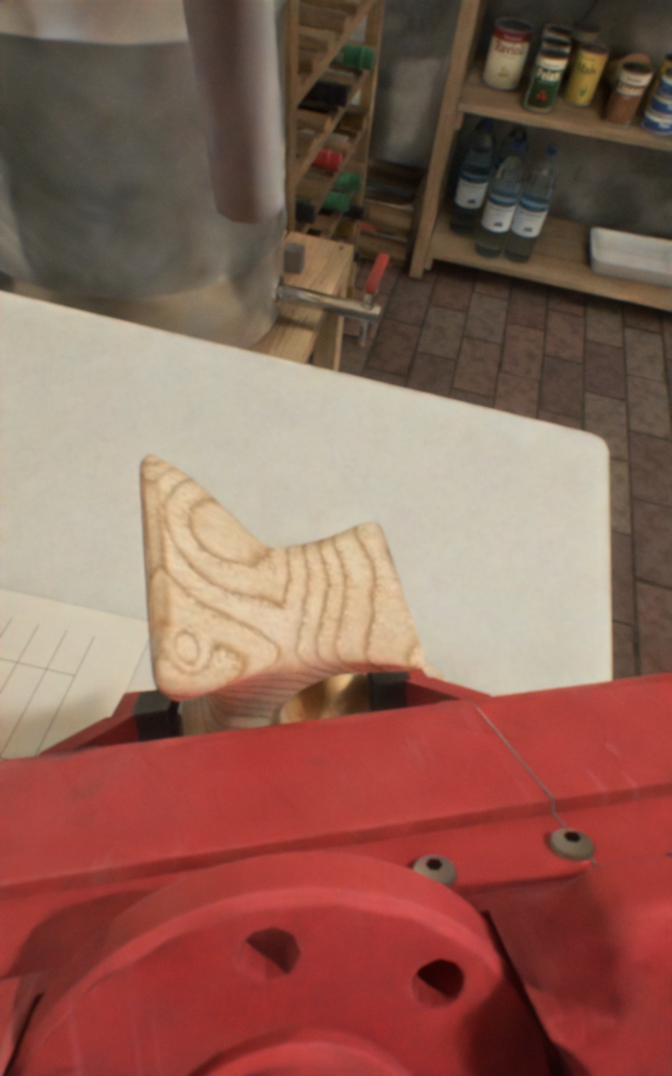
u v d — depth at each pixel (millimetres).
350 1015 64
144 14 438
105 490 296
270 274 695
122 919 65
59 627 252
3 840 94
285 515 296
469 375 1713
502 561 292
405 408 348
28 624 252
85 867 87
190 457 313
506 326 1872
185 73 476
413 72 1876
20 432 313
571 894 65
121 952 61
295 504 301
